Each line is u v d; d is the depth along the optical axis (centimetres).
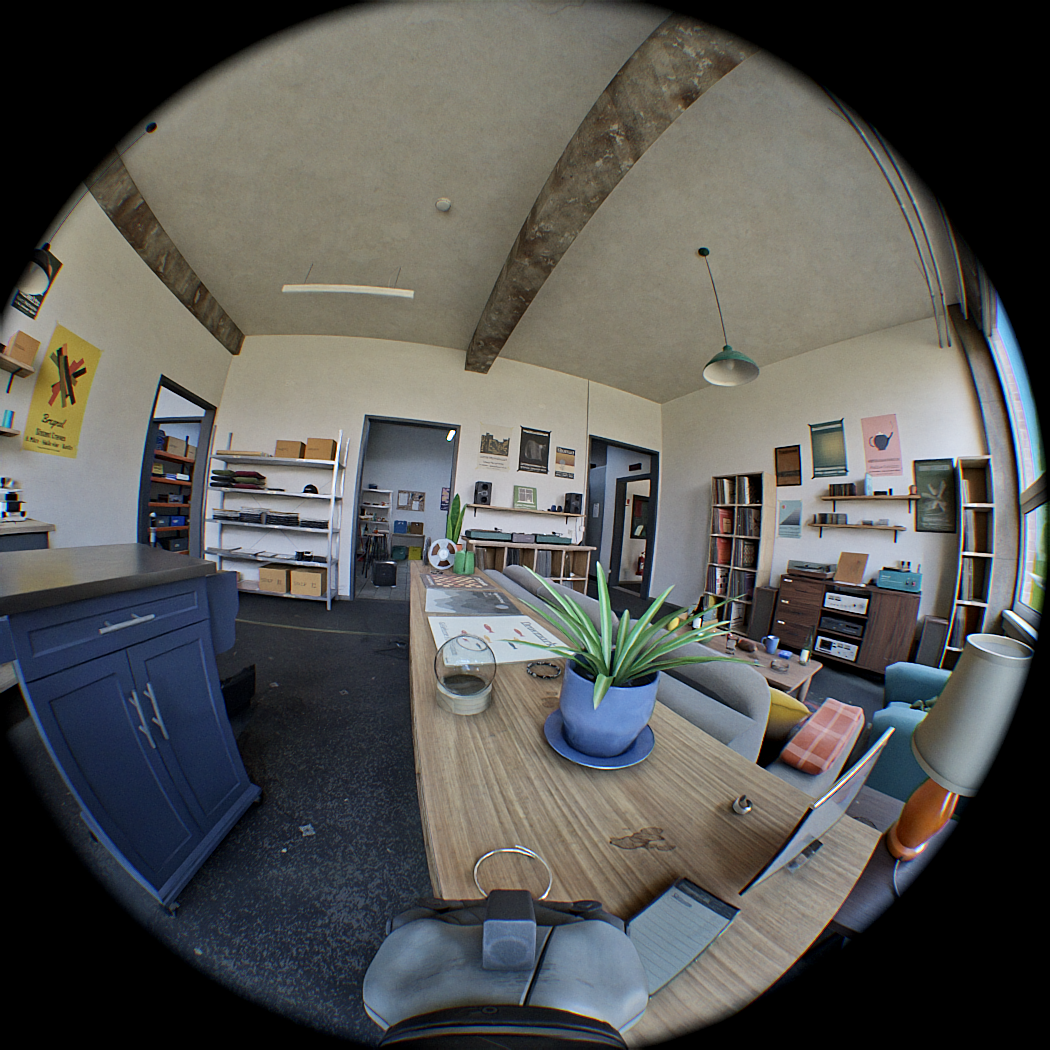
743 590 280.5
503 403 390.0
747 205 94.1
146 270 86.8
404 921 5.3
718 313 219.2
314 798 75.1
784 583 225.7
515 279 200.5
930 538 100.0
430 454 772.1
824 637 175.7
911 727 25.7
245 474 266.5
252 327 268.6
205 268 145.7
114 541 131.9
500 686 52.5
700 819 19.7
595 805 24.7
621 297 236.3
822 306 144.9
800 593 207.2
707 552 372.0
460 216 158.9
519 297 223.3
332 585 335.7
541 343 342.2
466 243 188.2
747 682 45.8
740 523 293.0
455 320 303.8
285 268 186.7
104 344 79.2
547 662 64.3
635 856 16.9
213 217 95.2
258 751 87.7
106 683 23.3
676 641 37.5
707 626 38.2
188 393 212.6
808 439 232.5
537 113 70.6
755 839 14.3
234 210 99.5
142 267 80.4
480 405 381.3
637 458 529.1
